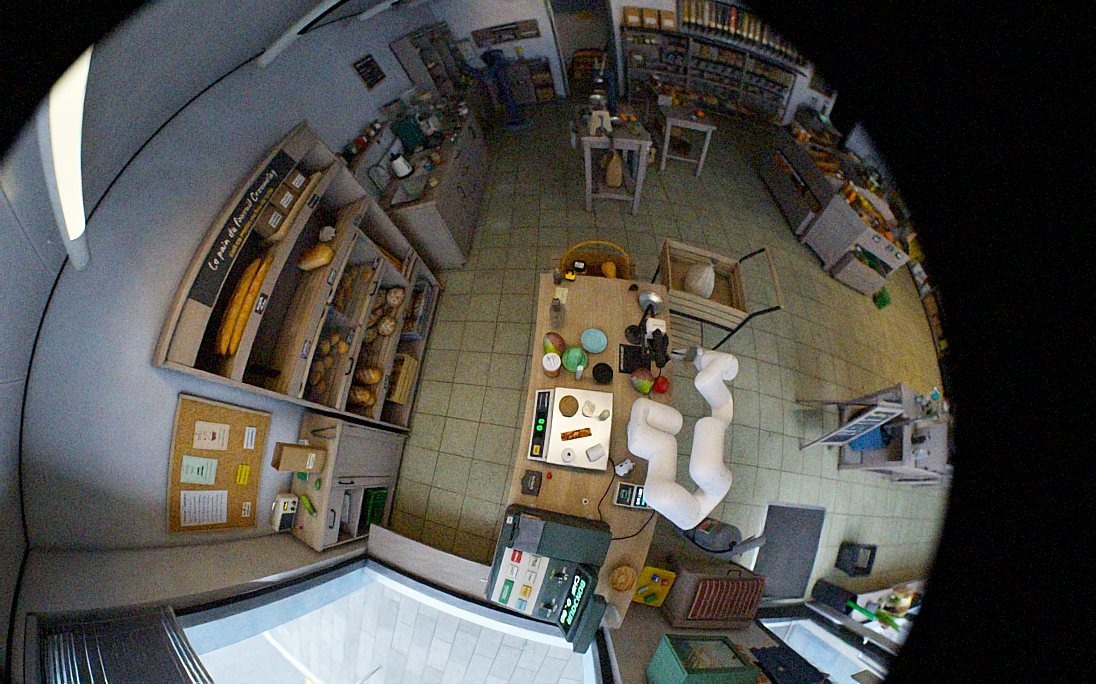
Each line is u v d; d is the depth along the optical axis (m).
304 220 1.040
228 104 0.537
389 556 1.776
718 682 0.325
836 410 0.738
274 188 0.827
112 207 0.359
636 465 0.900
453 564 1.588
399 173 1.795
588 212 2.023
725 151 1.226
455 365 2.324
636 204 1.674
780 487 1.017
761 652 0.377
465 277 2.446
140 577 0.569
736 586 0.792
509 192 2.435
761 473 1.132
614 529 0.891
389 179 1.925
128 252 0.525
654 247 1.719
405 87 1.574
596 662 0.887
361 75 1.095
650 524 0.831
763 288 1.195
